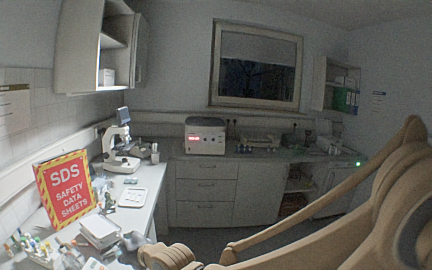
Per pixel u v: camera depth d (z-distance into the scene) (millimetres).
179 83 2030
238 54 2098
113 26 1197
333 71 2091
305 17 1893
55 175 585
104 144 1203
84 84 825
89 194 764
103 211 787
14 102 524
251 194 1774
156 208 1330
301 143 2221
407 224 69
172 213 1771
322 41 1986
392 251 76
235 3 1818
